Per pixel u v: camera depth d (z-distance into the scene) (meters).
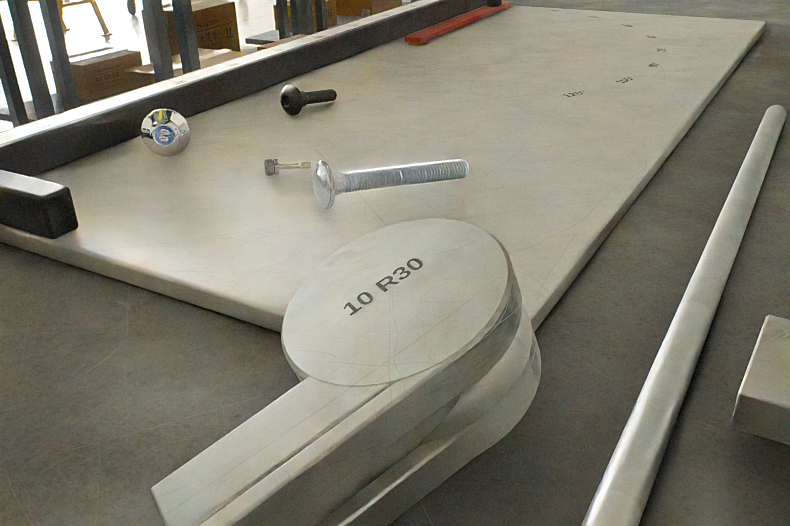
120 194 0.366
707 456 0.209
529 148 0.407
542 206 0.339
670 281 0.296
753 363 0.205
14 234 0.334
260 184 0.372
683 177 0.391
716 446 0.213
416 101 0.494
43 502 0.201
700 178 0.389
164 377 0.249
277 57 0.536
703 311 0.255
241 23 5.546
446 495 0.199
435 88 0.521
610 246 0.324
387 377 0.164
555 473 0.205
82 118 0.412
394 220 0.330
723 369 0.244
